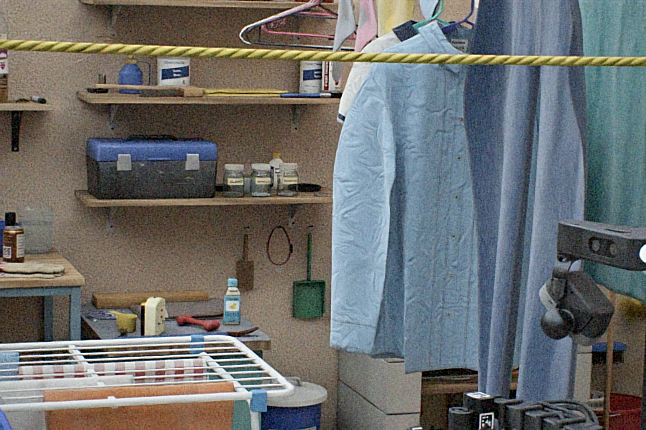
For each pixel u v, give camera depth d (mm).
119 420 3401
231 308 5302
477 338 3833
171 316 5370
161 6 5543
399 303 3792
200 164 5412
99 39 5494
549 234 3282
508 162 3455
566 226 2570
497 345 3498
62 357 5611
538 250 3300
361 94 3705
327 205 5830
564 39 3235
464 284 3826
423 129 3702
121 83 5429
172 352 5055
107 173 5322
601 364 6265
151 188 5377
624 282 3688
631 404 6203
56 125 5491
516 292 3476
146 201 5347
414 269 3734
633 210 3653
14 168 5468
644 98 3595
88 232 5577
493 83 3551
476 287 3823
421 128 3698
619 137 3686
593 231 2516
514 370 5746
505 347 3489
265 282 5799
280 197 5510
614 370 6287
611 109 3739
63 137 5504
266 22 4697
